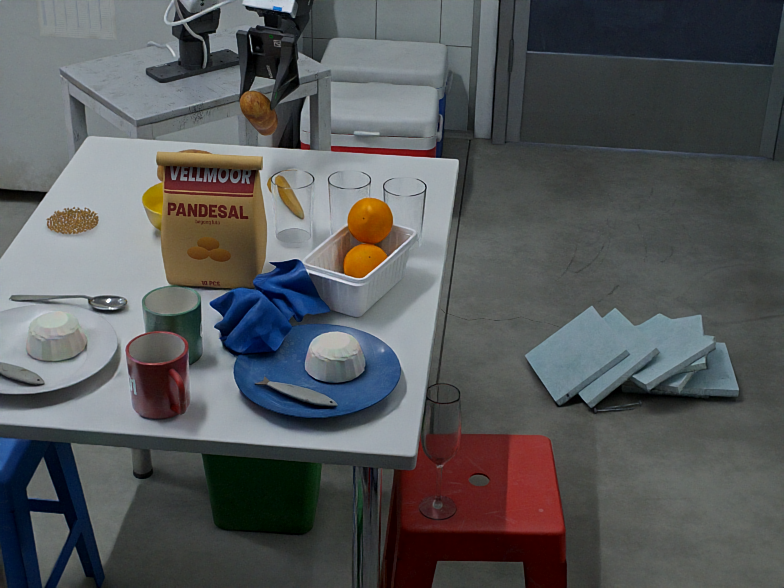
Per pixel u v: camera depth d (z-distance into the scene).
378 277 2.055
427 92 3.842
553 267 3.697
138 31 3.633
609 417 3.112
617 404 3.157
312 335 1.981
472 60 4.284
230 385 1.894
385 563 2.396
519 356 3.320
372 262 2.081
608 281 3.638
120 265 2.172
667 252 3.782
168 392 1.800
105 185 2.412
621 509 2.836
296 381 1.899
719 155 4.332
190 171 2.054
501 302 3.534
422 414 1.860
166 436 1.793
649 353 3.093
